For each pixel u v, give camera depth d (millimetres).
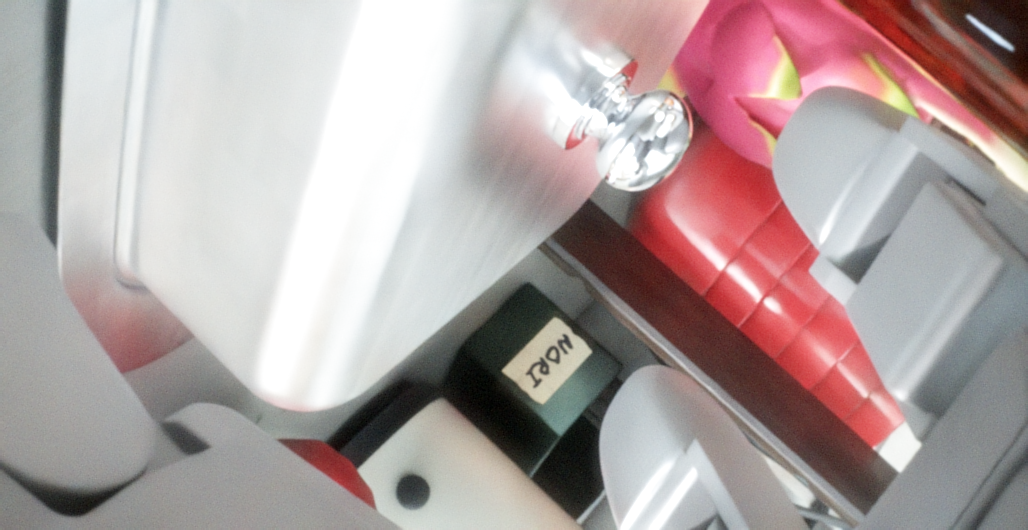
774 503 156
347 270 143
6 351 58
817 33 320
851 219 146
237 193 143
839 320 442
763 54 324
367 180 129
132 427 58
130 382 218
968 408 80
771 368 350
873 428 448
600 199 523
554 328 506
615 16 143
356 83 119
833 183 149
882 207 143
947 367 109
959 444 76
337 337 156
